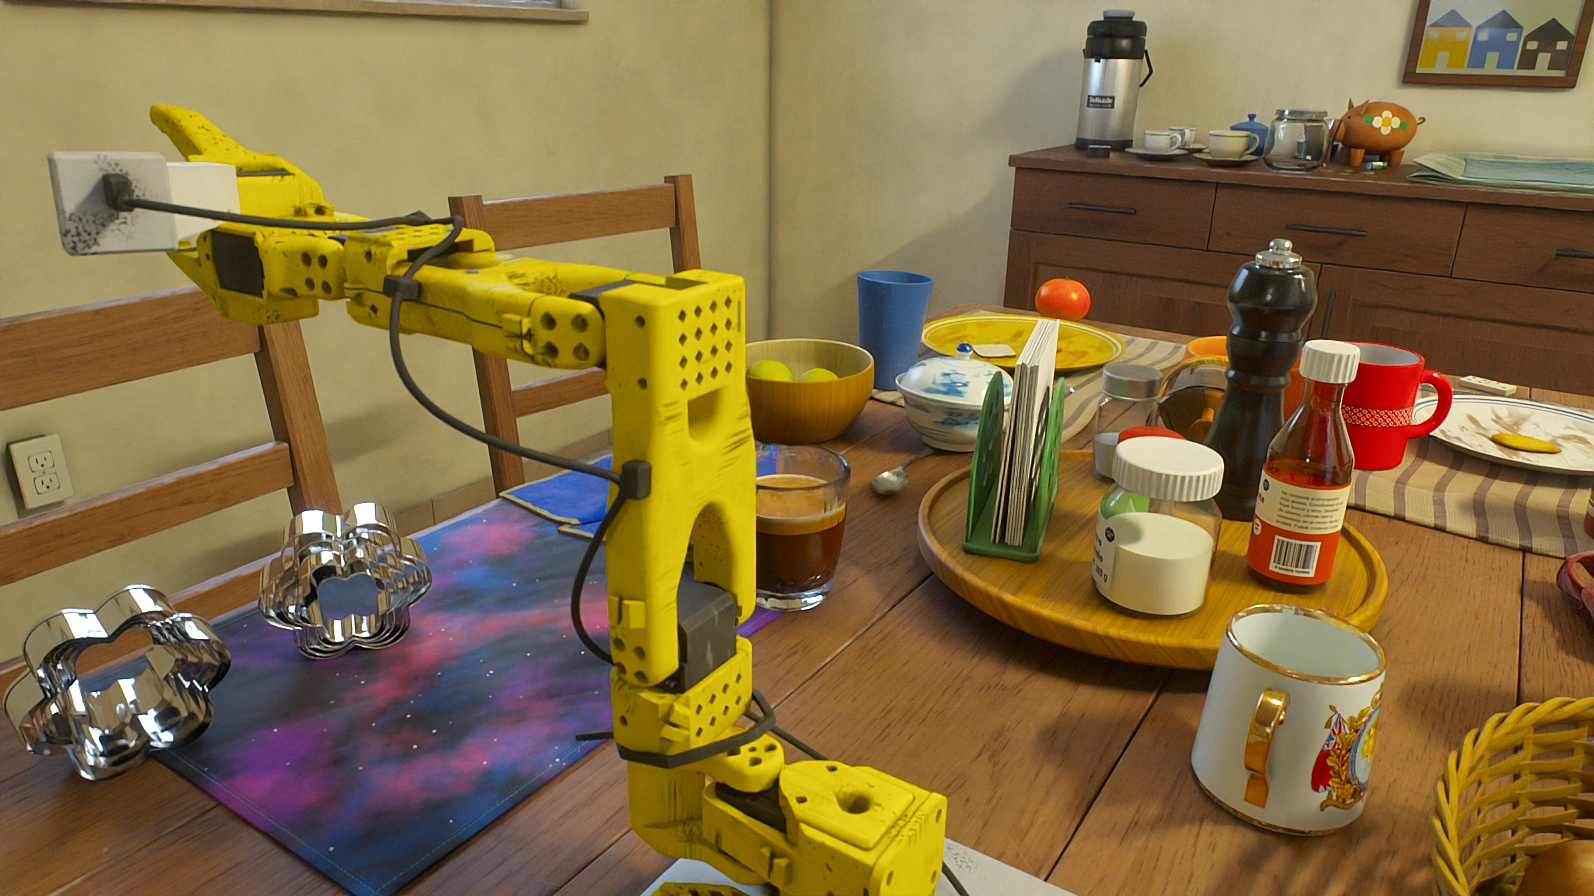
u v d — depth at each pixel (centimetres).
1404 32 233.0
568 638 63.1
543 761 52.3
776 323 352.5
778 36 320.8
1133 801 50.5
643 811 41.5
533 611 66.1
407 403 239.2
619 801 49.9
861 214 322.5
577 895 44.4
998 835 48.2
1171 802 50.5
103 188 38.2
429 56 225.2
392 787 50.3
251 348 92.3
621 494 34.2
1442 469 91.4
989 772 52.4
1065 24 272.8
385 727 54.7
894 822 36.9
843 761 53.0
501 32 239.4
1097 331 127.3
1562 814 45.4
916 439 96.9
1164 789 51.4
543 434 277.2
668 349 33.5
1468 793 51.5
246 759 52.1
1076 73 274.8
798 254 339.6
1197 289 231.7
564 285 39.7
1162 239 232.2
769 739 40.3
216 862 45.8
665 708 38.1
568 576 70.5
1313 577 63.1
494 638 63.0
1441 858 36.4
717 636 39.4
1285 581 63.5
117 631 49.1
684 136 299.1
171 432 196.4
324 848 46.4
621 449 35.2
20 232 169.7
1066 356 121.8
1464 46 227.0
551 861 46.2
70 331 79.9
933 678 60.1
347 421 227.2
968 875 44.0
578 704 56.8
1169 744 54.7
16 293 171.0
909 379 92.7
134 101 179.5
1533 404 102.8
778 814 38.2
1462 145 233.0
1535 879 41.7
